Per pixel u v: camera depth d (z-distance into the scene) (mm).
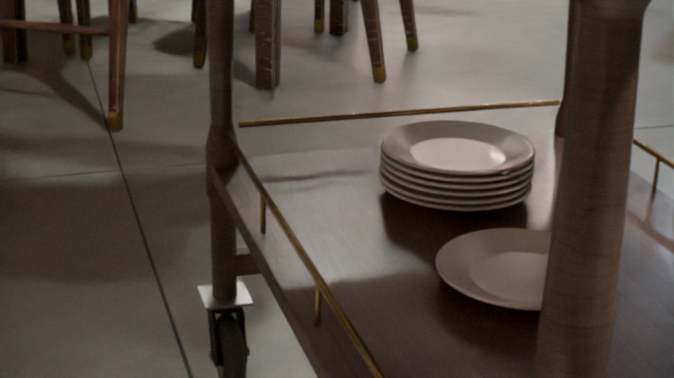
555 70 2830
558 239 463
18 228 1828
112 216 1885
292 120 1298
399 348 900
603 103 432
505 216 1162
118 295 1613
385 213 1163
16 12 2731
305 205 1178
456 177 1152
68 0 2813
